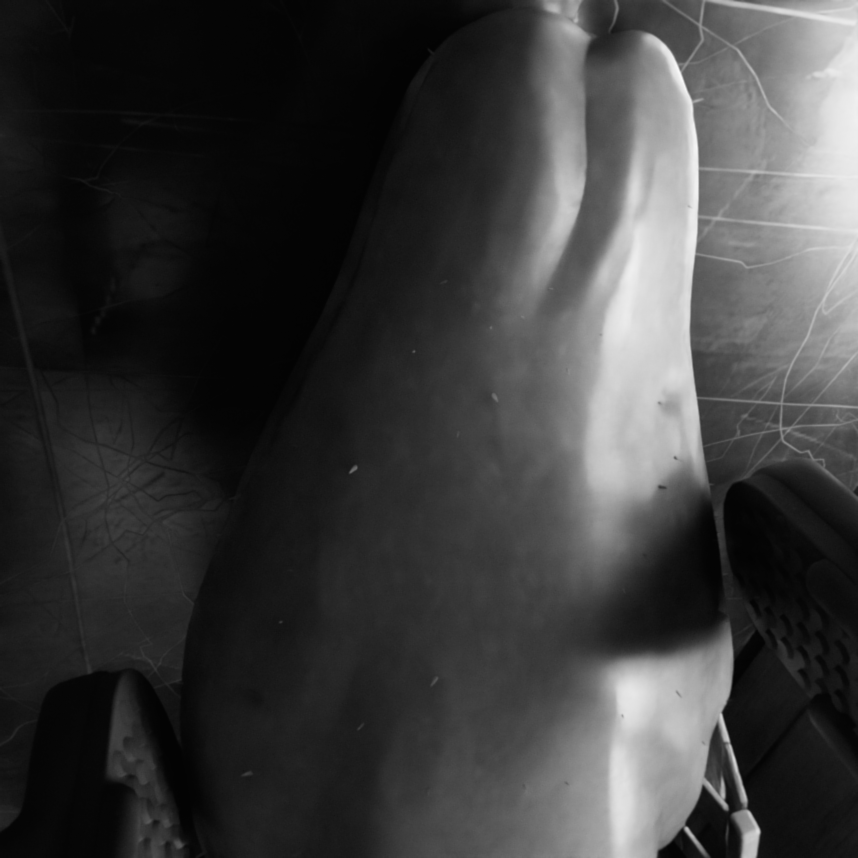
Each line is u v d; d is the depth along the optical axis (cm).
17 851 9.4
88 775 10.2
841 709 11.3
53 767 10.4
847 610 10.1
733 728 202.7
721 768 110.2
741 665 199.3
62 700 11.3
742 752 199.8
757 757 195.4
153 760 11.7
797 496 11.7
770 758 193.6
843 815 174.9
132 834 9.6
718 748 109.5
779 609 12.5
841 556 10.6
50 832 9.5
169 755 12.4
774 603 12.6
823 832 179.6
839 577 10.4
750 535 12.7
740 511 12.8
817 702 11.7
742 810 99.8
